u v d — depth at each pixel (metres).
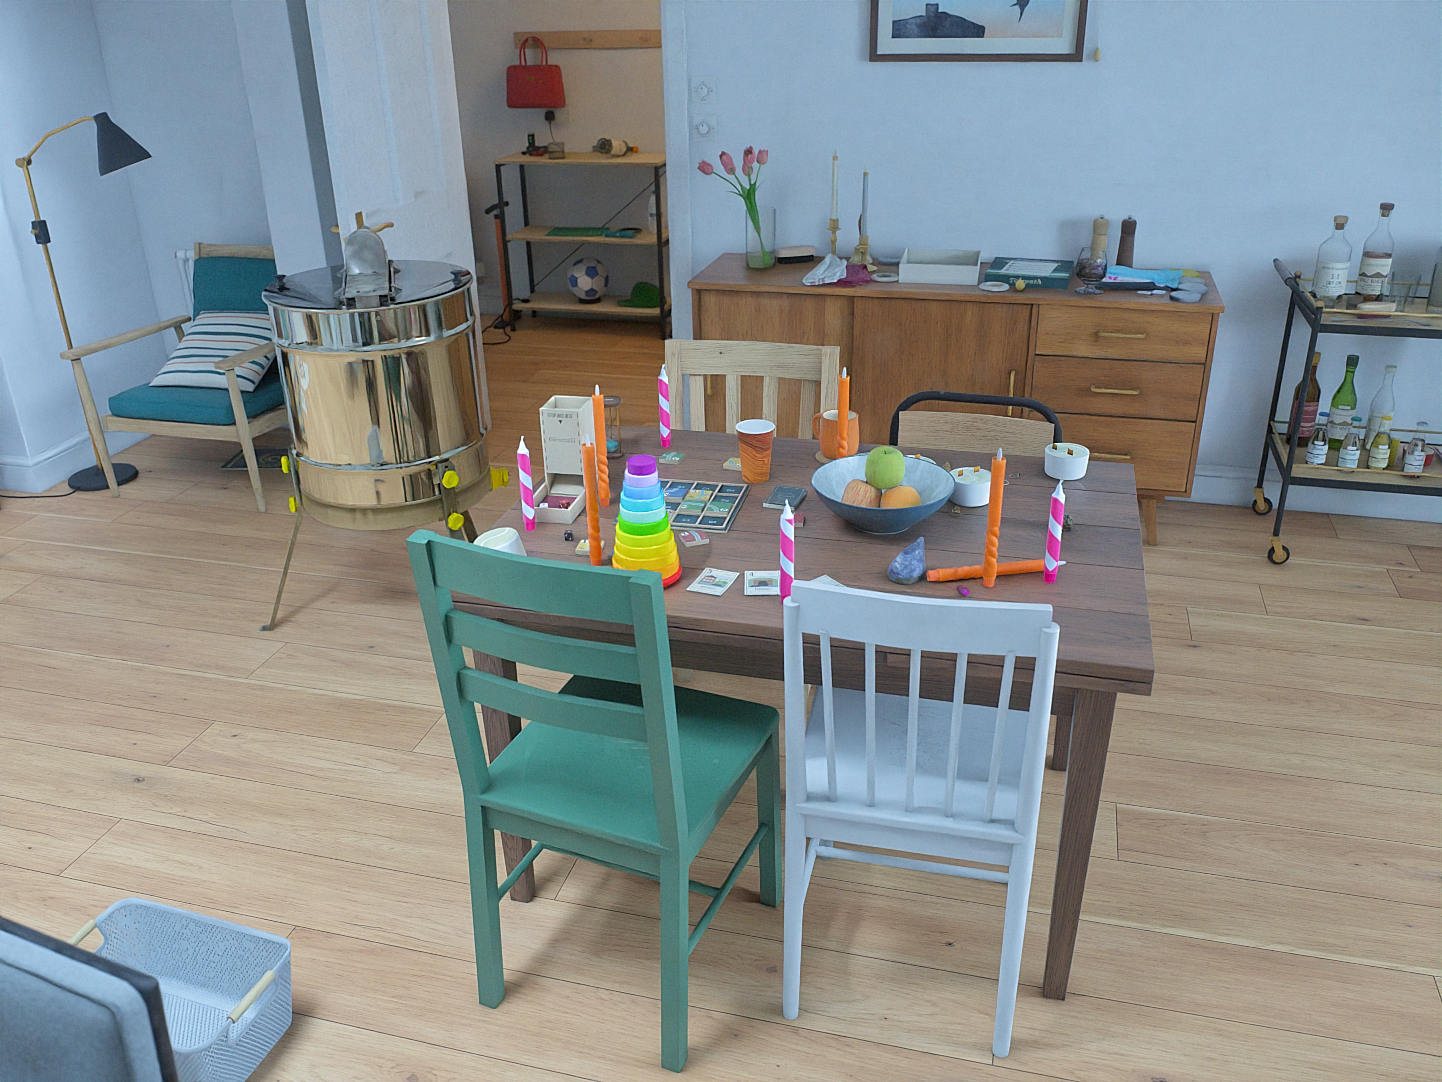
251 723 3.033
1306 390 3.459
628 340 6.137
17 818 2.700
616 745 2.130
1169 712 2.985
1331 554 3.756
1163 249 3.845
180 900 2.447
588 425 2.385
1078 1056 2.046
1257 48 3.537
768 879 2.369
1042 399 3.703
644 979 2.230
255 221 4.693
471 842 2.054
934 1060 2.047
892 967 2.242
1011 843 1.908
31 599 3.678
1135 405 3.633
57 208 4.433
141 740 2.973
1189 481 3.685
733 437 2.714
